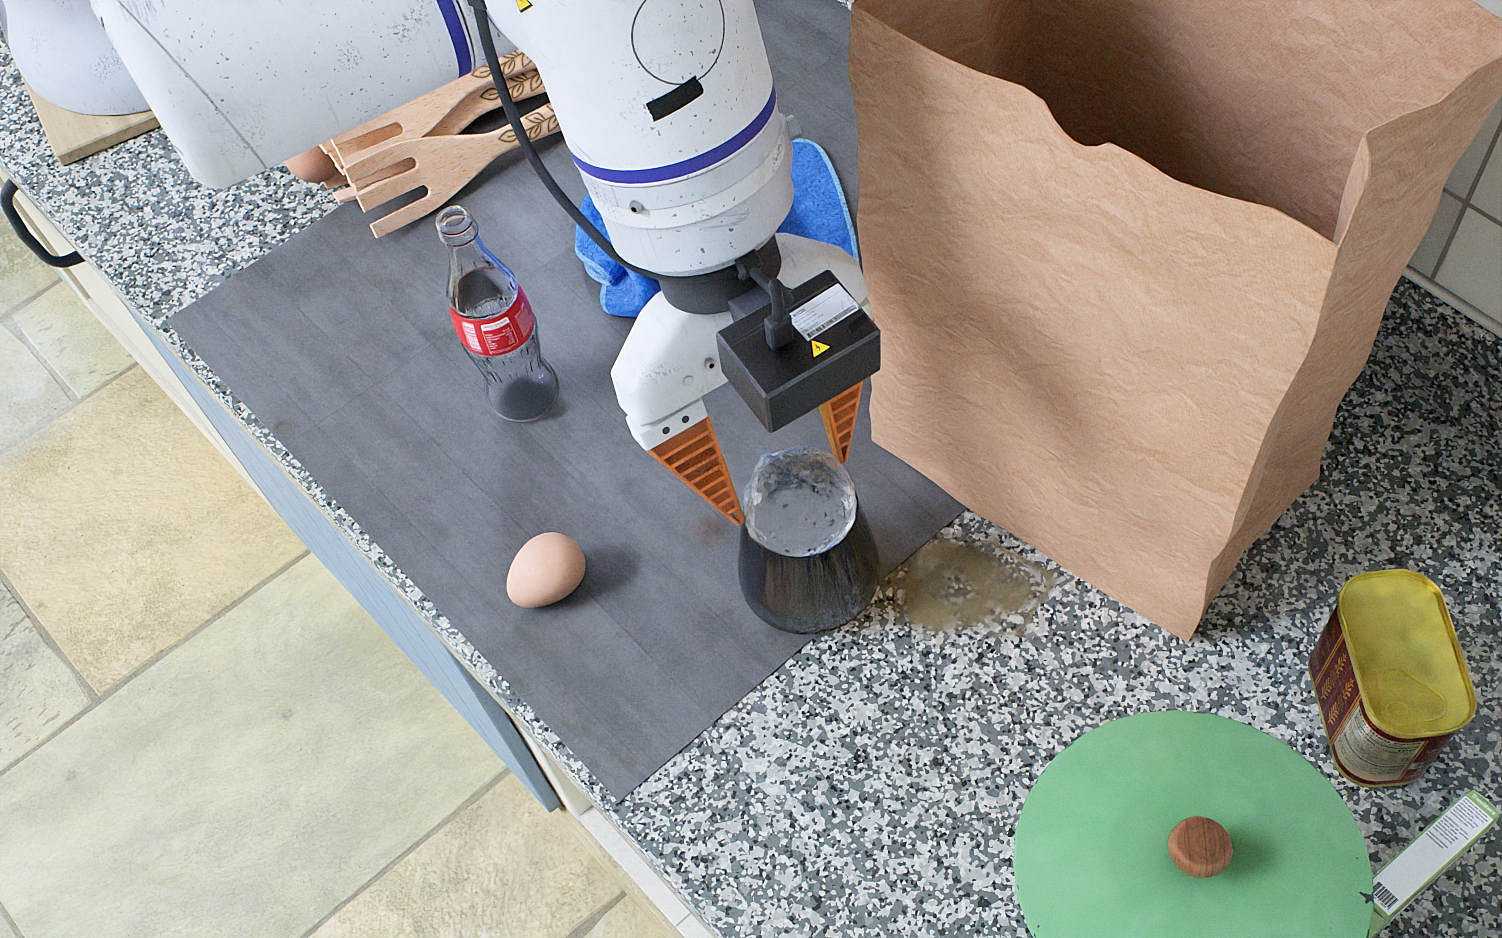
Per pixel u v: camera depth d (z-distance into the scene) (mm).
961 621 941
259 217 1149
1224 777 719
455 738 1936
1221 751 729
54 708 2003
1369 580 844
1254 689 905
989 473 928
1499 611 917
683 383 762
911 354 876
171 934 1843
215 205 1158
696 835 888
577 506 1003
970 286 791
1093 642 928
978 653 930
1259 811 708
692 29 615
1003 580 953
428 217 1135
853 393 847
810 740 911
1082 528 891
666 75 623
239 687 1996
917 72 694
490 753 1922
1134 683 913
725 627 951
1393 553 941
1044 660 925
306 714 1969
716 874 876
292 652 2015
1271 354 677
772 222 699
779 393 683
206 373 1081
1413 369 977
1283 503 952
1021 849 718
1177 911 688
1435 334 942
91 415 2229
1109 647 925
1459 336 928
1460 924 831
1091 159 658
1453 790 867
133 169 1182
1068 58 846
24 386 2264
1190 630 903
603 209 692
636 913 1807
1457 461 968
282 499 1717
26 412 2240
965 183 728
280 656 2013
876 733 910
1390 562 938
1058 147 670
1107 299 725
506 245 1116
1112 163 650
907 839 877
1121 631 930
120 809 1927
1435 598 835
